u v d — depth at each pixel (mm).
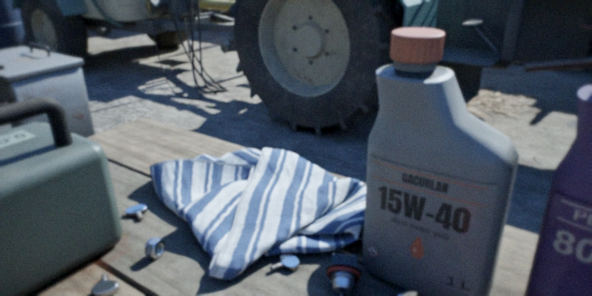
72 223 428
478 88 2517
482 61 2332
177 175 569
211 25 3760
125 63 4606
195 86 3603
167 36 5136
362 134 2805
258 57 2817
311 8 2605
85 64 4603
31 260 404
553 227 330
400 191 375
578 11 2260
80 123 1598
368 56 2363
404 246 392
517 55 2491
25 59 1561
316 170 598
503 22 2455
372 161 383
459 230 358
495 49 2323
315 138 2766
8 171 385
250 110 3248
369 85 2427
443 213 360
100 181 442
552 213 328
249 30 2771
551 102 3286
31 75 1423
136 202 567
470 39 2585
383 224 397
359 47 2375
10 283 394
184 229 512
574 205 313
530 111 3122
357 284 425
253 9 2697
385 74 354
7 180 378
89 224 443
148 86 3849
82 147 431
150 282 433
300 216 486
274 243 453
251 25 2750
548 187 2176
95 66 4520
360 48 2373
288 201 515
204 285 427
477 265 364
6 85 1395
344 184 531
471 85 2533
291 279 433
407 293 357
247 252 438
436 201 359
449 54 2486
